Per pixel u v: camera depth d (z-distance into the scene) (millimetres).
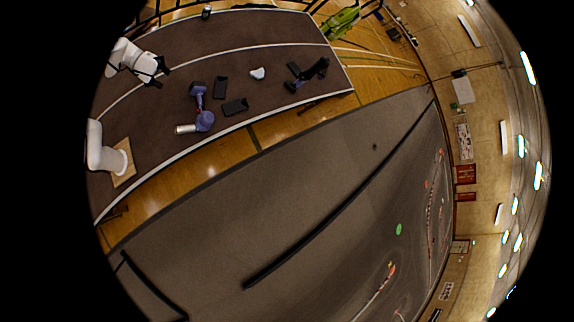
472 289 4856
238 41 765
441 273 8399
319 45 1192
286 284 1540
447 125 9048
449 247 9756
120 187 313
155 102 472
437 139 6565
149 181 881
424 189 4409
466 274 6610
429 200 4723
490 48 3622
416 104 4990
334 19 1465
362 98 2816
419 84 6149
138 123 409
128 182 356
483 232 8461
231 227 1332
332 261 1983
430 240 4943
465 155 8606
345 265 2115
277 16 958
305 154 1940
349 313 2058
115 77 223
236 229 1358
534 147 2535
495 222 7040
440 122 8114
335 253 2030
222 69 710
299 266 1686
